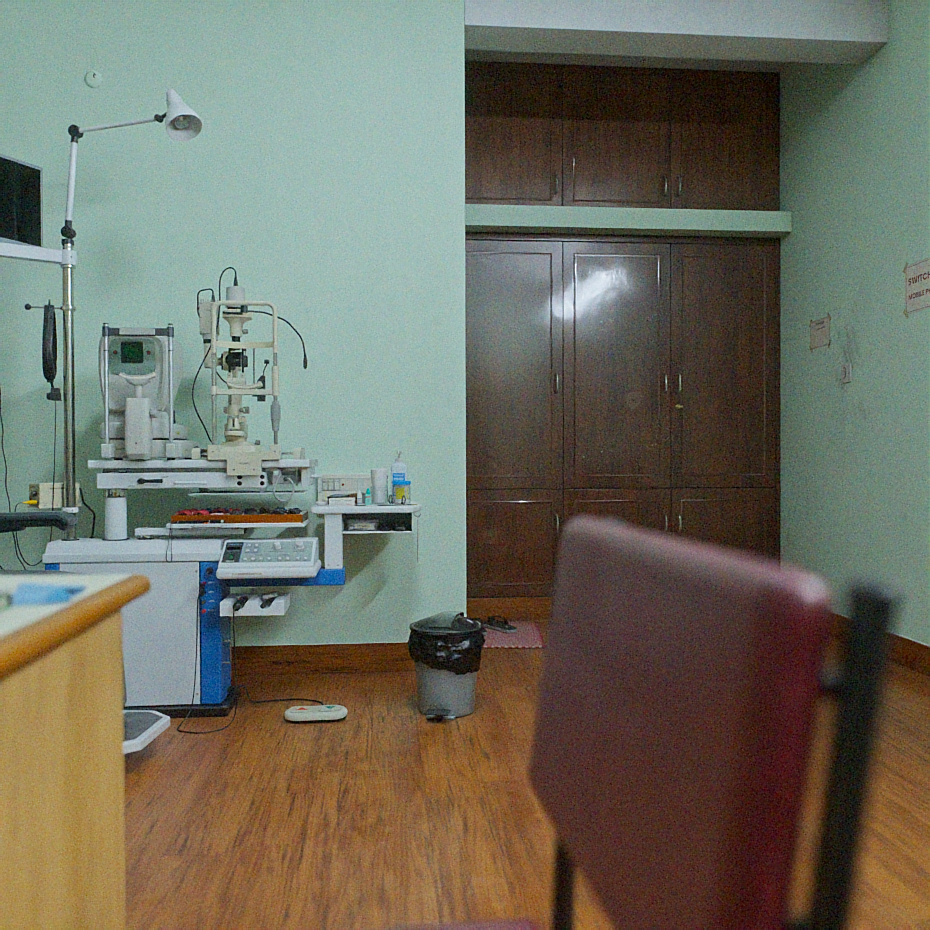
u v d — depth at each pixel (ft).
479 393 15.953
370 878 6.309
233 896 6.059
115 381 10.439
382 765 8.595
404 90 12.253
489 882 6.244
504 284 15.975
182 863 6.550
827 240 14.702
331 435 12.209
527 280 16.013
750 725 1.363
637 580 1.912
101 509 11.935
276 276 12.118
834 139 14.457
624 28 12.531
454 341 12.354
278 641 12.172
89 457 11.913
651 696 1.742
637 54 13.262
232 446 10.664
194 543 10.314
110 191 11.902
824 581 14.854
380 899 6.011
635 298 16.202
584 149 16.085
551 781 2.329
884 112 13.005
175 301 11.996
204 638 10.280
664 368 16.266
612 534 2.179
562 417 16.099
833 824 1.329
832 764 1.340
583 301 16.112
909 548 12.432
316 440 12.191
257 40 12.061
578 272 16.098
